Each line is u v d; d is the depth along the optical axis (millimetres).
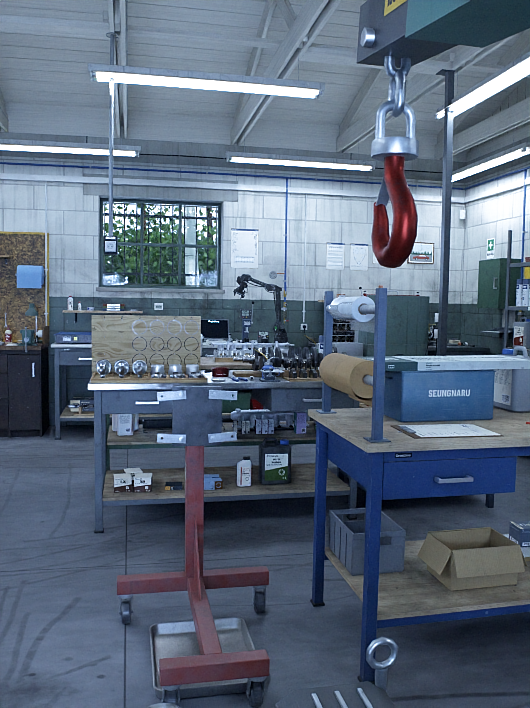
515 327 5608
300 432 4651
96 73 3920
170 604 2715
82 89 6186
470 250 7284
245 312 6562
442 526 3748
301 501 4206
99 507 3543
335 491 3827
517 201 6373
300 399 3733
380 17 577
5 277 6408
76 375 6648
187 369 3819
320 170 7003
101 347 3833
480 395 2493
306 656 2321
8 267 6407
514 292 6311
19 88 6109
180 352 3932
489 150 6884
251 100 5616
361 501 4222
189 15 5280
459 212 7382
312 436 4555
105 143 6521
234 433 2470
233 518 3846
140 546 3368
